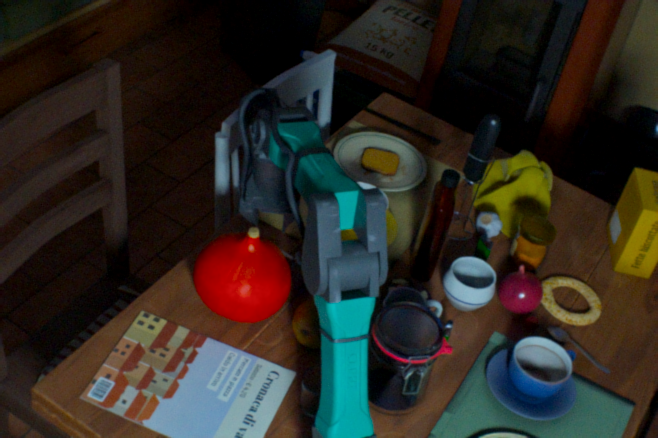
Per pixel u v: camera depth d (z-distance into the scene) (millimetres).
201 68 3468
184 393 1431
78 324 1879
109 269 1995
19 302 2484
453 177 1607
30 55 2942
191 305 1574
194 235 2801
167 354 1482
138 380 1434
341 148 1938
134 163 2998
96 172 2933
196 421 1398
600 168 3437
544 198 1907
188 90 3352
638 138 3223
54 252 2645
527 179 1901
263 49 3345
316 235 1149
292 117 1323
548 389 1484
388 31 3393
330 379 1218
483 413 1503
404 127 2069
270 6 3219
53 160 1685
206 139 3155
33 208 2762
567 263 1826
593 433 1509
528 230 1733
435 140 2052
